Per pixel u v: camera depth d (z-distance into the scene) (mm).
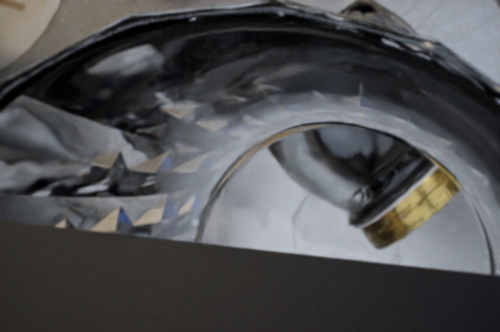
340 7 439
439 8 428
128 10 467
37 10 452
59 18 477
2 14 420
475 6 423
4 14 422
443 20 427
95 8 472
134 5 466
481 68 423
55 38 478
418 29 430
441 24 427
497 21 421
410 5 431
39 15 457
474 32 424
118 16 468
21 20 443
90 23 472
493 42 422
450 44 427
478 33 423
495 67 422
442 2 427
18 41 458
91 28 472
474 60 424
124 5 468
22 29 451
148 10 464
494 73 422
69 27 476
